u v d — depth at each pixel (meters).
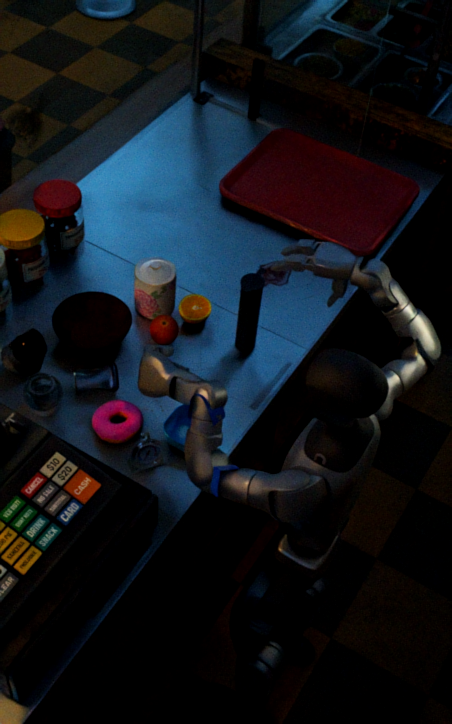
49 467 1.646
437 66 2.577
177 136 2.622
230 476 1.692
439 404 3.251
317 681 2.560
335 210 2.426
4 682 1.498
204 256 2.297
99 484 1.653
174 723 2.457
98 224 2.350
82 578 1.638
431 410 3.231
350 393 1.544
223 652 2.597
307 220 2.391
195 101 2.743
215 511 2.315
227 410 1.980
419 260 2.856
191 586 2.603
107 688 2.045
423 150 2.601
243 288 1.945
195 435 1.710
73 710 1.892
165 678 2.536
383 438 3.135
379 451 3.098
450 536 2.897
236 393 2.013
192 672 2.553
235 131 2.657
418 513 2.946
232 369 2.058
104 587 1.657
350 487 1.680
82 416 1.943
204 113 2.706
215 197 2.453
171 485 1.845
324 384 1.559
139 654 2.158
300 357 2.096
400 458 3.084
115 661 2.005
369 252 2.312
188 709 2.484
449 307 3.579
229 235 2.356
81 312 2.122
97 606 1.663
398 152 2.650
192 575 2.626
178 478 1.857
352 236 2.361
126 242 2.312
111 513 1.663
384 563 2.818
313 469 1.654
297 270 1.878
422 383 3.311
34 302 2.153
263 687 2.220
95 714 2.053
